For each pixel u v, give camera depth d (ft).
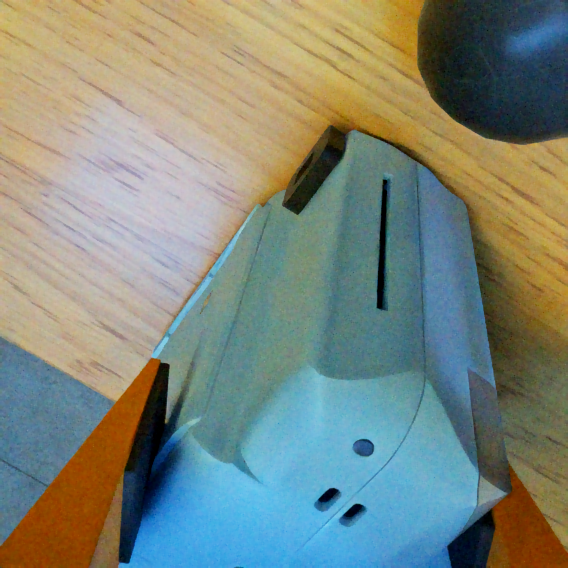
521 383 0.765
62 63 0.724
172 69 0.704
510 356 0.755
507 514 0.411
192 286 0.797
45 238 0.809
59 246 0.810
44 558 0.354
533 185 0.681
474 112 0.576
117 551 0.431
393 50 0.657
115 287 0.817
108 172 0.762
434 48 0.575
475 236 0.711
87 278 0.819
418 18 0.642
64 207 0.789
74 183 0.775
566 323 0.729
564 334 0.734
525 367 0.757
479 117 0.577
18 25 0.717
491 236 0.708
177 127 0.727
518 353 0.752
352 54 0.666
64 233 0.802
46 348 0.870
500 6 0.523
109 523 0.394
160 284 0.804
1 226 0.814
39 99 0.744
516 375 0.762
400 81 0.667
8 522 4.779
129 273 0.806
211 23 0.680
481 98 0.561
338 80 0.677
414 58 0.656
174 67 0.703
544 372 0.755
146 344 0.839
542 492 0.814
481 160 0.681
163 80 0.710
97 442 0.433
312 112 0.694
